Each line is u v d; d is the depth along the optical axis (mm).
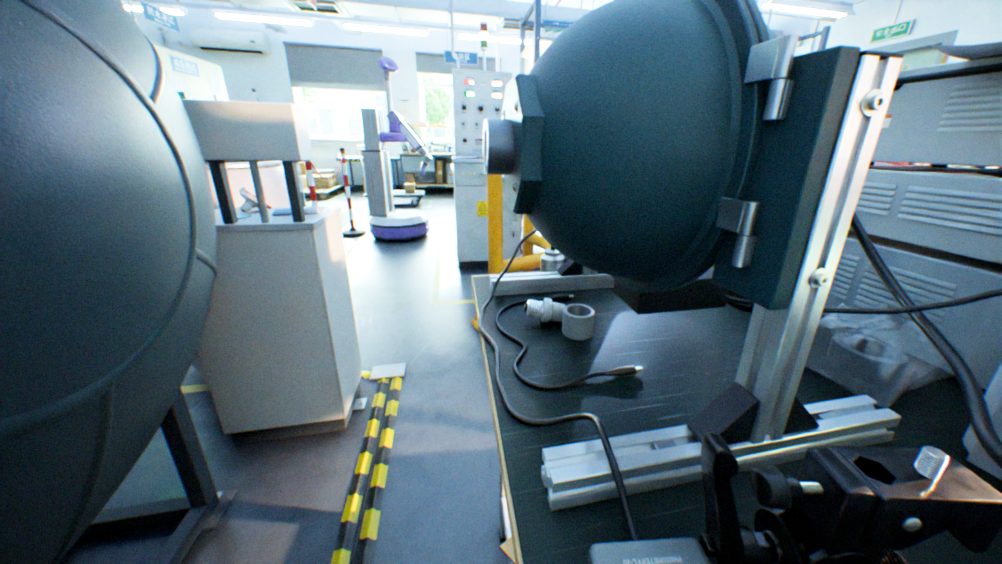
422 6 3973
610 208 288
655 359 441
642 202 276
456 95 2679
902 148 503
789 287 239
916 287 434
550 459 265
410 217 3526
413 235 3534
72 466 364
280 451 1143
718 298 459
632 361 436
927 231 421
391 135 3325
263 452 1138
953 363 313
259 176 944
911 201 435
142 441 498
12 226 282
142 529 908
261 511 958
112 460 429
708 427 282
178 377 542
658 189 268
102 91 373
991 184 370
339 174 6886
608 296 622
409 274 2683
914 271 436
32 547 358
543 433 324
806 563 199
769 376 263
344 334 1232
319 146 6664
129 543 876
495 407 359
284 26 5998
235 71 6044
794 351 265
